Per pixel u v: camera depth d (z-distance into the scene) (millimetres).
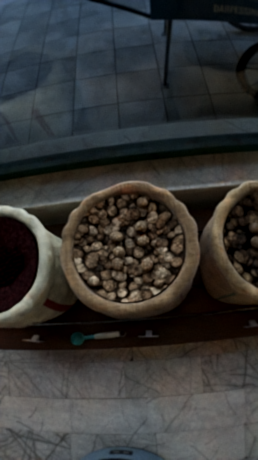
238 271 784
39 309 874
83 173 1107
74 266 795
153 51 1895
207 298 1096
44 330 1133
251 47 1283
